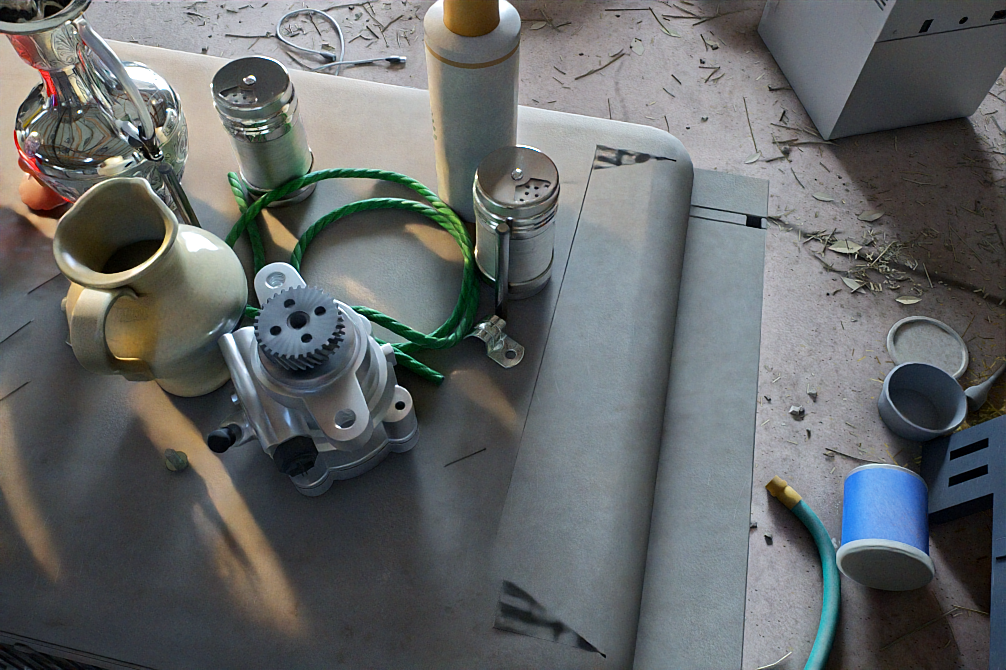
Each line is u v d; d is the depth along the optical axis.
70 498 0.453
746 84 1.555
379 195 0.574
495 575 0.432
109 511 0.449
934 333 1.250
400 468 0.464
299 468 0.388
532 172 0.463
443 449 0.470
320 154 0.595
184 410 0.483
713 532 0.473
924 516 1.003
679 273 0.567
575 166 0.591
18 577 0.433
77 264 0.385
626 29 1.639
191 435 0.474
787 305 1.280
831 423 1.171
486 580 0.431
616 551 0.443
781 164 1.443
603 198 0.575
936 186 1.418
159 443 0.471
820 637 0.995
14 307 0.521
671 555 0.466
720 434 0.507
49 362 0.499
